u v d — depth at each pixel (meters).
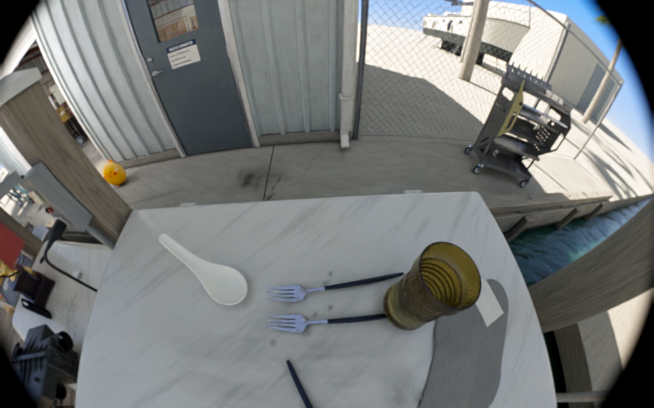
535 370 0.149
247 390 0.190
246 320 0.254
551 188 1.551
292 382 0.200
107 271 0.286
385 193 1.539
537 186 1.573
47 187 0.169
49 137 0.161
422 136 1.978
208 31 1.073
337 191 1.566
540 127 1.251
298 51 1.314
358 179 1.646
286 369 0.212
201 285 0.285
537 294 0.647
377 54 5.889
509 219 1.369
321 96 1.649
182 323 0.243
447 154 1.882
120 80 1.179
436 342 0.216
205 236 0.346
